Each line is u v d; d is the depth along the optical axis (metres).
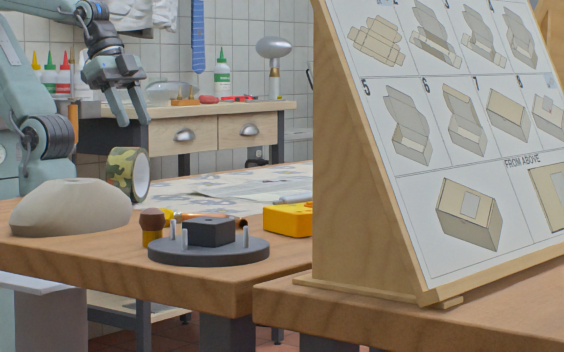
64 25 3.612
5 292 2.833
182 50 4.103
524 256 0.920
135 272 0.982
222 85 3.763
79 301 2.003
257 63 4.490
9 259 1.102
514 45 1.100
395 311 0.803
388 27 0.905
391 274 0.843
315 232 0.888
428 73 0.930
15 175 2.849
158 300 0.965
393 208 0.809
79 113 2.952
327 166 0.874
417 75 0.913
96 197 1.172
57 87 3.016
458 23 1.015
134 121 3.112
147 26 3.533
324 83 0.868
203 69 4.089
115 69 1.844
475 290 0.871
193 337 3.849
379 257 0.849
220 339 0.961
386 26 0.902
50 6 1.910
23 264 1.088
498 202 0.944
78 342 2.008
